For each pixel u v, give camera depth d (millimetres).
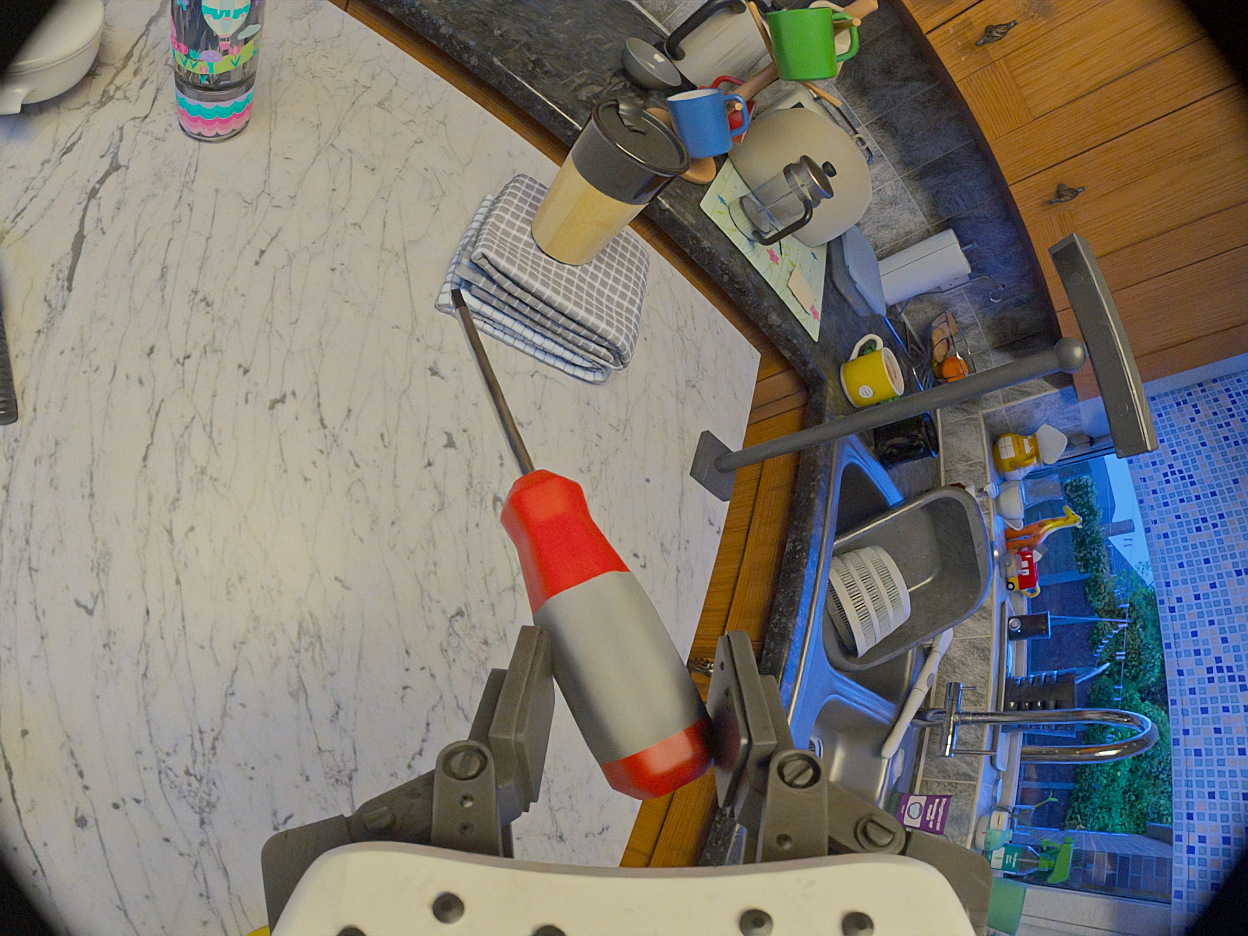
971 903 52
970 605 712
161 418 235
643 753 107
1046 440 982
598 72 585
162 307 241
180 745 198
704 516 532
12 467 161
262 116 300
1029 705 710
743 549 737
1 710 130
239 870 193
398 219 377
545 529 138
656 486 497
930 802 606
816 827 69
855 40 394
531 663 110
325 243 331
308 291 317
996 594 849
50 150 179
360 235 352
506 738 88
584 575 129
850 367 771
